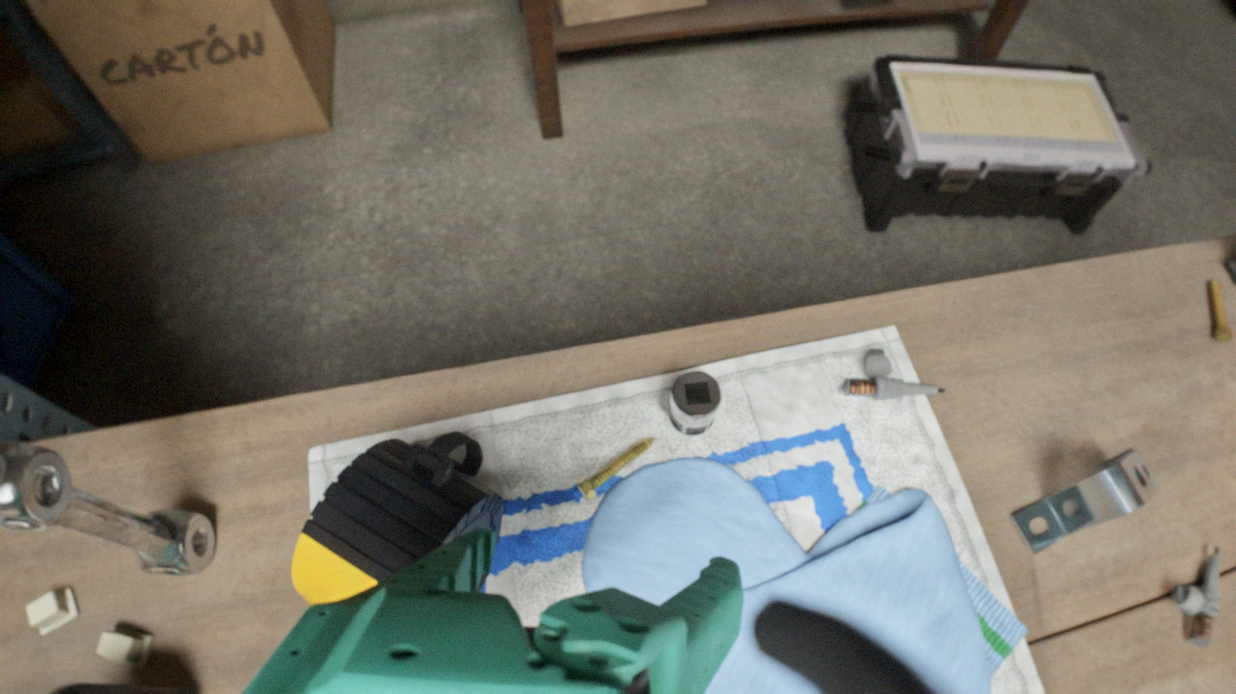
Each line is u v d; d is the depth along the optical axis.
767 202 1.504
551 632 0.111
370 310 1.363
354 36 1.721
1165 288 0.362
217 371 1.297
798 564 0.285
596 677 0.101
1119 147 1.311
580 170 1.532
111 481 0.301
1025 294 0.358
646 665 0.109
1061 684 0.272
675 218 1.479
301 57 1.406
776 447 0.313
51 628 0.268
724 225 1.474
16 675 0.259
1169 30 1.852
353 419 0.319
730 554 0.288
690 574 0.283
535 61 1.364
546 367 0.333
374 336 1.338
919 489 0.298
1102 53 1.779
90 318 1.342
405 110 1.604
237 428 0.315
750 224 1.476
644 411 0.319
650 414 0.319
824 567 0.279
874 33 1.765
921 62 1.397
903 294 0.356
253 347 1.321
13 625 0.269
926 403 0.324
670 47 1.716
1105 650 0.278
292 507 0.299
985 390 0.332
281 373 1.298
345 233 1.445
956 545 0.295
